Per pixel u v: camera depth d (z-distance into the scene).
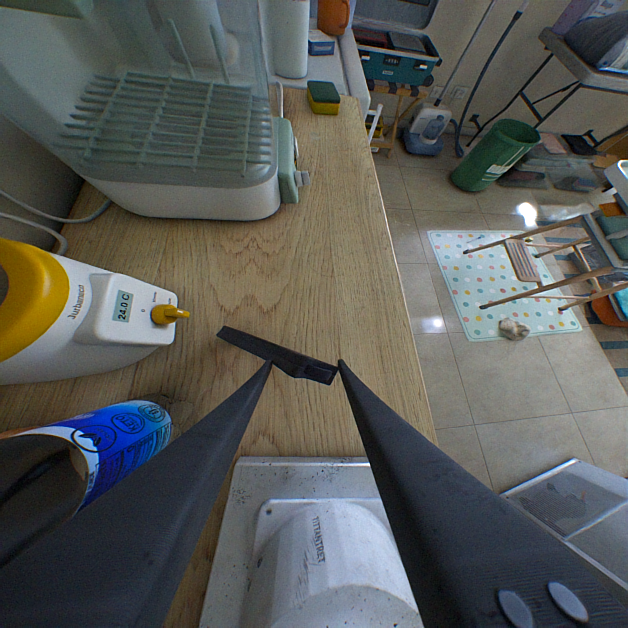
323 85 0.435
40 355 0.130
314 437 0.224
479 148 1.440
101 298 0.150
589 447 1.070
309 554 0.144
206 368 0.235
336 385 0.247
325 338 0.266
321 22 0.573
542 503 0.840
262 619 0.120
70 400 0.208
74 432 0.117
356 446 0.227
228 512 0.182
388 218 1.479
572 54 1.120
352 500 0.194
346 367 0.133
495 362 1.177
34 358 0.129
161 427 0.163
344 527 0.164
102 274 0.159
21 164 0.246
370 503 0.194
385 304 0.296
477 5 1.244
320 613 0.118
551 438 1.062
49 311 0.125
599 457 1.058
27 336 0.119
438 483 0.052
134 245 0.278
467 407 1.063
